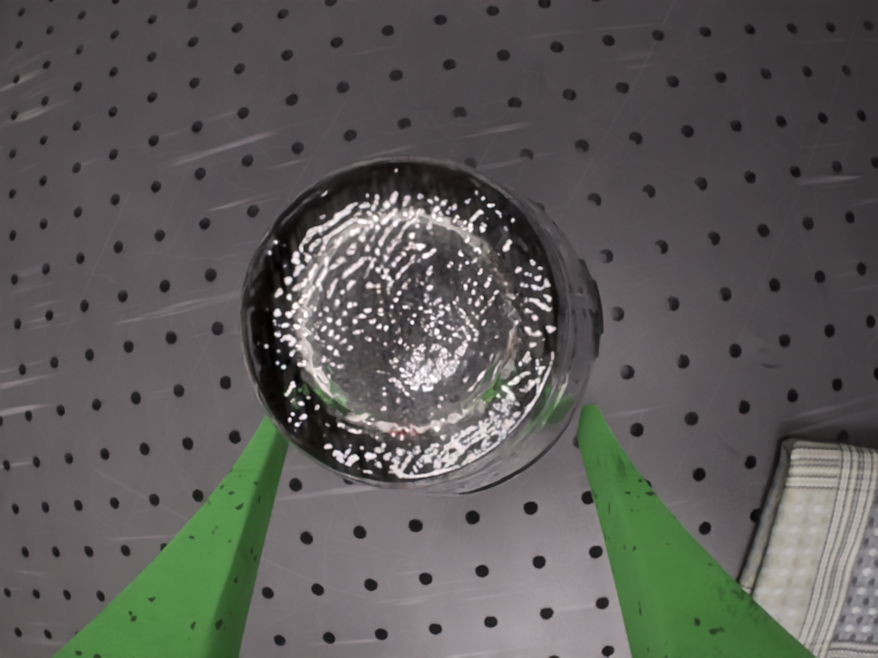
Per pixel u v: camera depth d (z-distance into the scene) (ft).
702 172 0.866
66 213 0.965
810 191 0.848
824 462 0.772
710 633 0.269
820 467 0.772
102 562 0.934
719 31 0.870
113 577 0.931
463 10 0.911
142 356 0.938
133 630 0.263
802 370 0.840
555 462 0.871
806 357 0.840
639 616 0.307
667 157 0.872
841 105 0.846
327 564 0.897
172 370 0.932
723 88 0.867
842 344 0.834
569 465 0.869
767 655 0.252
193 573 0.303
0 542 0.959
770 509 0.814
